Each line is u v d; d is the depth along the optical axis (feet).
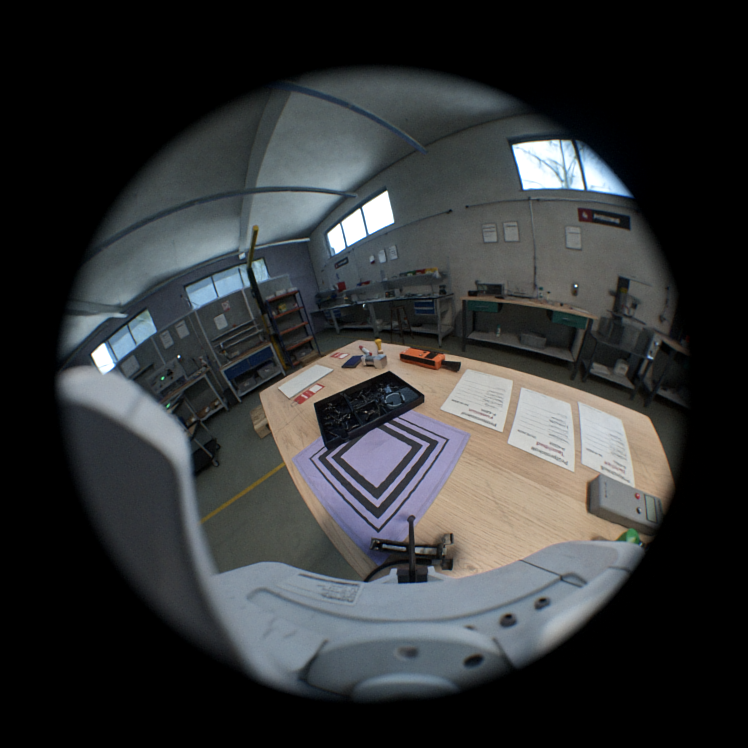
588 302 3.231
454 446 0.881
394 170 5.431
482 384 1.278
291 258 15.444
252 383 9.223
